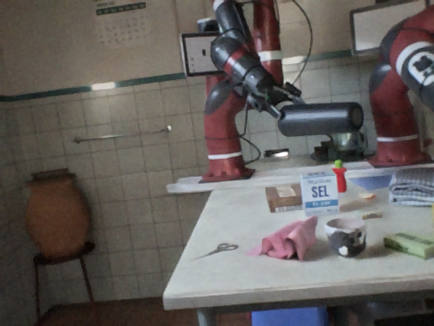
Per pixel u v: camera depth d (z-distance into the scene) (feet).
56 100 7.178
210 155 4.993
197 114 7.001
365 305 4.570
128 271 7.540
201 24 4.787
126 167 7.249
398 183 3.239
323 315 4.210
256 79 3.384
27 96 7.213
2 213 6.588
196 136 7.059
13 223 6.843
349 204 3.518
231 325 6.245
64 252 6.430
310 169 5.089
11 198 6.868
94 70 7.065
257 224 3.274
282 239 2.551
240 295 2.174
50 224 6.189
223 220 3.515
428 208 3.128
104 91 7.081
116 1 6.850
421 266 2.154
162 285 7.523
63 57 7.078
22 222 7.098
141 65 6.983
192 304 2.205
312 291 2.136
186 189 4.986
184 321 6.543
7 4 7.026
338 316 5.454
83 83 7.115
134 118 7.106
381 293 2.281
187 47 4.703
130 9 6.850
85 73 7.086
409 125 4.427
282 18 6.662
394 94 4.289
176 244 7.382
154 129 7.104
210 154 4.974
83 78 7.102
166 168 7.189
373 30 4.480
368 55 6.621
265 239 2.539
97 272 7.596
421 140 6.538
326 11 6.599
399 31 2.931
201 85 6.923
